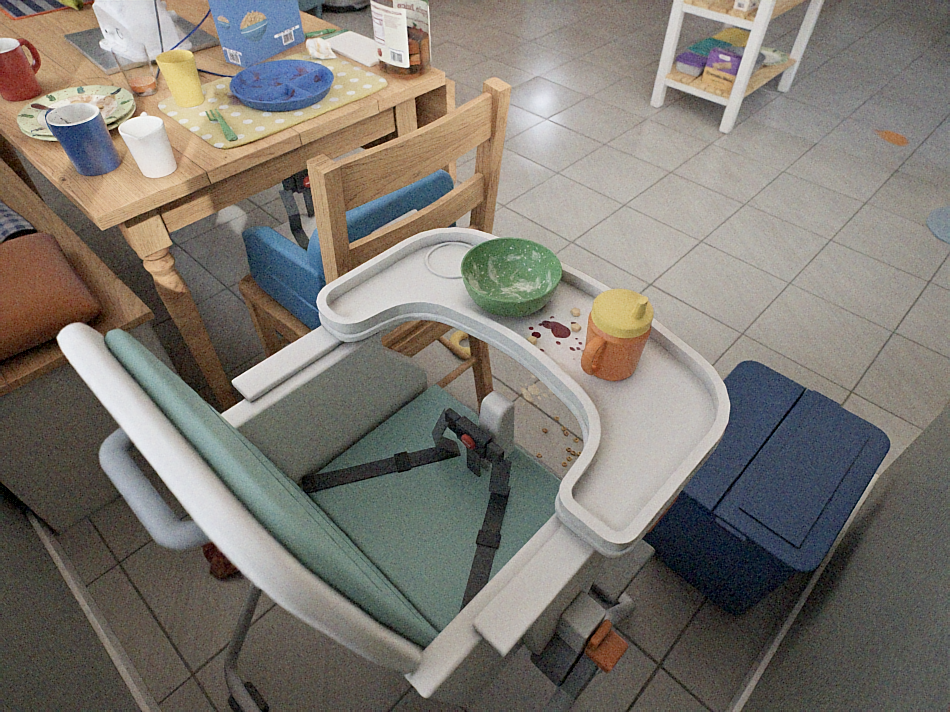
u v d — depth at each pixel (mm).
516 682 1204
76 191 1033
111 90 1231
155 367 435
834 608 958
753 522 1081
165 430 377
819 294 1992
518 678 1208
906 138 2699
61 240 1415
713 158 2579
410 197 1111
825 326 1891
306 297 1138
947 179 2470
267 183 1258
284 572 340
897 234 2217
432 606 733
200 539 397
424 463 866
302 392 753
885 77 3129
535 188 2415
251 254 1229
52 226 1452
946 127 2768
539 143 2660
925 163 2555
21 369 1145
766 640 1260
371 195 898
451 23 3626
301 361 753
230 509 342
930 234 2218
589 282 808
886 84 3078
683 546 1260
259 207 2319
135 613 1291
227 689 1193
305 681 1203
